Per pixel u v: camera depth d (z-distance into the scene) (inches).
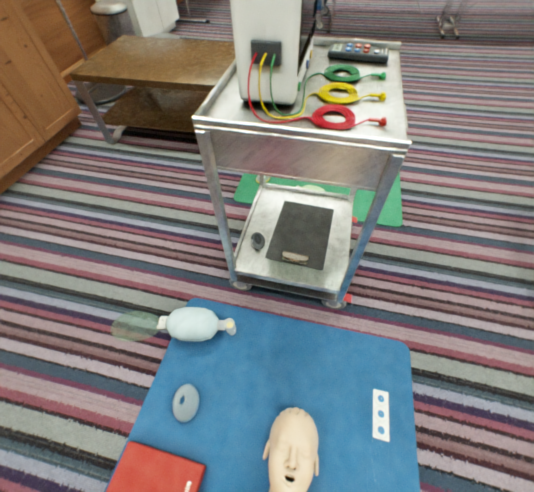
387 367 41.41
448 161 69.79
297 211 49.70
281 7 19.60
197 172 68.82
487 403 38.76
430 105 85.77
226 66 63.23
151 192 64.88
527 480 34.14
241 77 23.91
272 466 29.28
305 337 44.26
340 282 41.34
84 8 100.76
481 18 128.58
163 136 78.32
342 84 27.10
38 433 37.56
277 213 49.65
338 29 125.76
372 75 28.25
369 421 37.44
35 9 85.82
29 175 69.14
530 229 56.62
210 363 42.14
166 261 53.47
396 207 60.50
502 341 43.65
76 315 47.25
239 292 49.37
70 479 34.72
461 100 87.09
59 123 73.02
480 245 54.49
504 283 49.56
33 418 38.58
